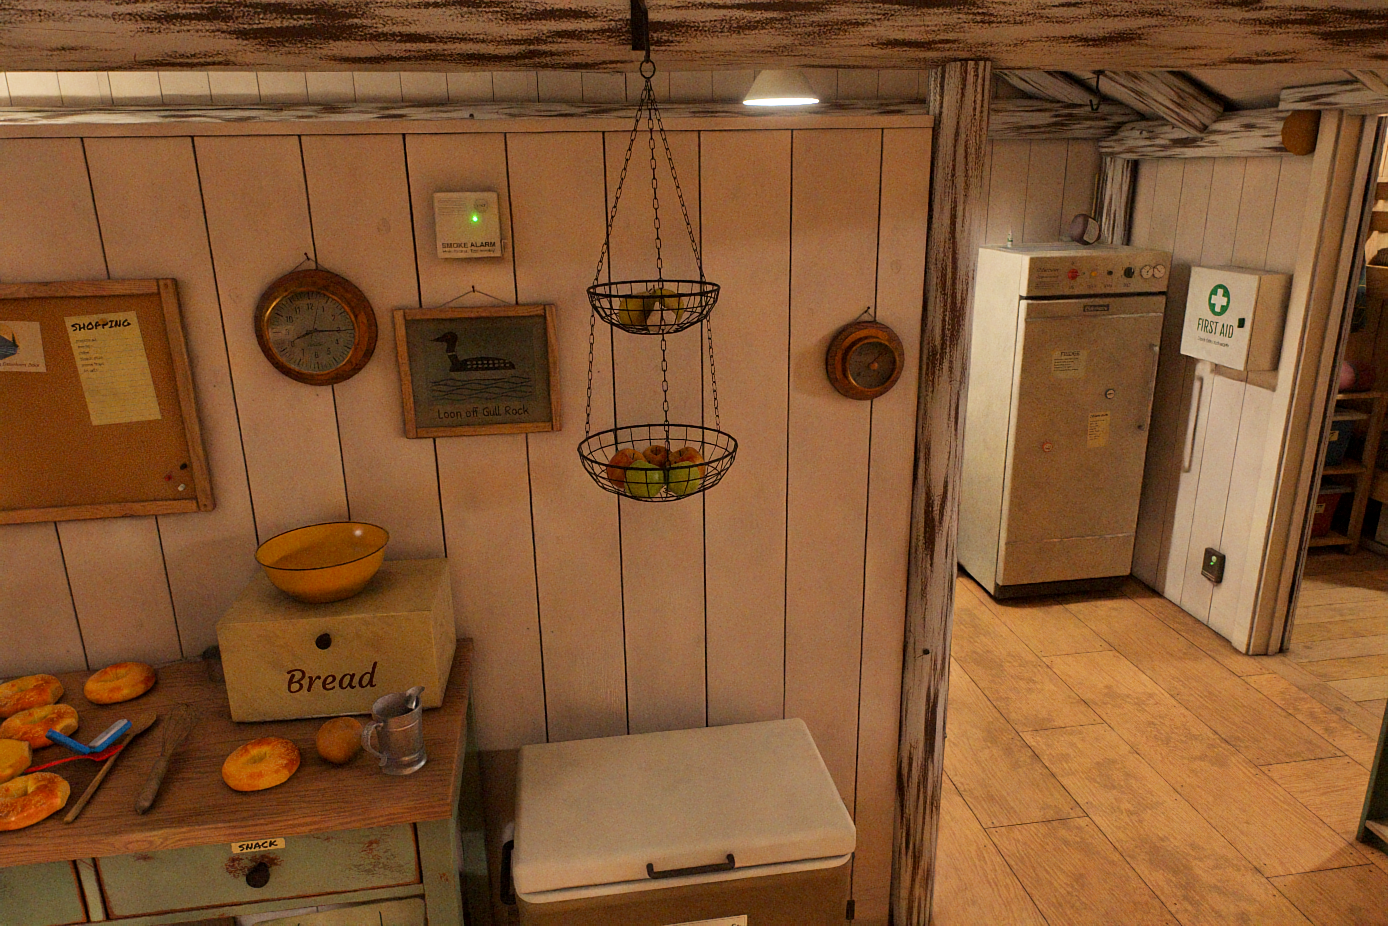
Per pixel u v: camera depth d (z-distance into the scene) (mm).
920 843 2302
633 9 1641
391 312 1784
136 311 1706
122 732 1603
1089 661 3653
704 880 1652
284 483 1847
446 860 1533
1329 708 3313
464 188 1740
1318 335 3315
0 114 3469
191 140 1651
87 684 1775
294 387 1798
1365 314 4469
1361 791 2878
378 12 1585
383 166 1709
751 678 2130
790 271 1879
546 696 2067
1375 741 3122
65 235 1664
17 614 1844
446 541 1931
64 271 1680
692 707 2130
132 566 1849
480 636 2003
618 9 1643
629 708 2106
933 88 1832
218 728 1683
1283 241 3389
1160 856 2623
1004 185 4236
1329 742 3122
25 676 1871
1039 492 3949
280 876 1499
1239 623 3704
